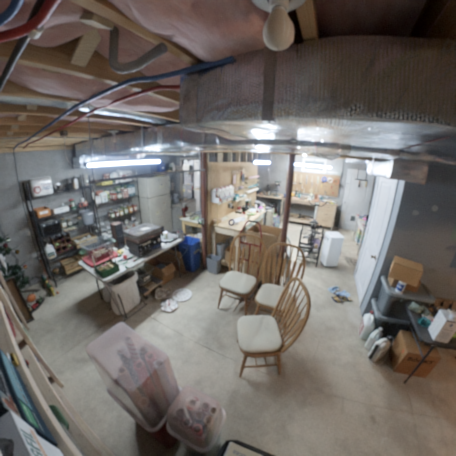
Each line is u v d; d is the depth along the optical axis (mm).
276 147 1592
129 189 3911
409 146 602
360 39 334
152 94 879
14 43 317
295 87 450
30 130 1297
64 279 2833
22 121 1013
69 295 2482
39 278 2624
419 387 1265
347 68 374
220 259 3435
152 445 981
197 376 1622
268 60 457
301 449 988
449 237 1645
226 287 2394
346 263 3860
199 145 1648
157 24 325
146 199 4086
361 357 1750
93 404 1179
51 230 2645
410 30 391
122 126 1859
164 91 927
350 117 409
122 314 2248
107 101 857
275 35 262
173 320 2332
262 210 4466
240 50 476
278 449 1004
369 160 1966
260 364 1780
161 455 923
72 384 1293
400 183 1879
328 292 2949
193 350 1921
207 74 567
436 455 681
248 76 504
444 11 255
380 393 1319
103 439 938
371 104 374
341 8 352
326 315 2452
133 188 3998
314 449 976
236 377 1634
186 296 2803
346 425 1112
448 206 1589
